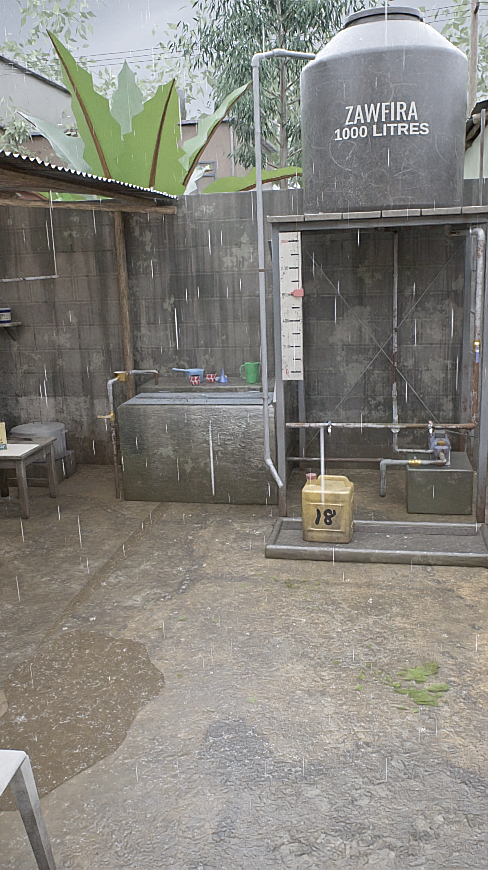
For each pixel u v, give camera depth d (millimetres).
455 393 5798
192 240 5920
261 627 3555
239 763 2608
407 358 5807
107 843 2271
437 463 4732
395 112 4315
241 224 5819
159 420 5304
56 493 5634
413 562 4191
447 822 2305
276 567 4230
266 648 3362
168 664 3261
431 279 5641
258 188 4363
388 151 4369
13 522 5140
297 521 4772
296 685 3065
